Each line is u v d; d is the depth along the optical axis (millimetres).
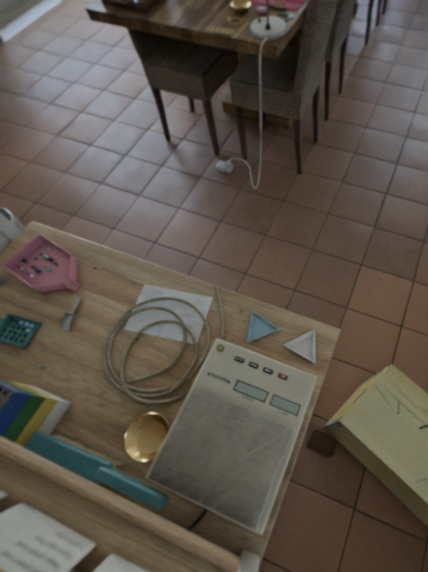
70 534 280
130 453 487
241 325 593
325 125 2072
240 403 463
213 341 580
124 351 567
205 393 455
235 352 496
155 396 533
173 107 2178
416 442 919
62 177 1907
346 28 1808
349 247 1657
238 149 1988
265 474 410
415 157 1933
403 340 1434
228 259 1637
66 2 2840
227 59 1649
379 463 978
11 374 560
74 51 2496
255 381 476
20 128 2107
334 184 1848
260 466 414
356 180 1859
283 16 1174
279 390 470
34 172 1929
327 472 1213
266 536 453
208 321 598
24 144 2039
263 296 1542
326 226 1718
